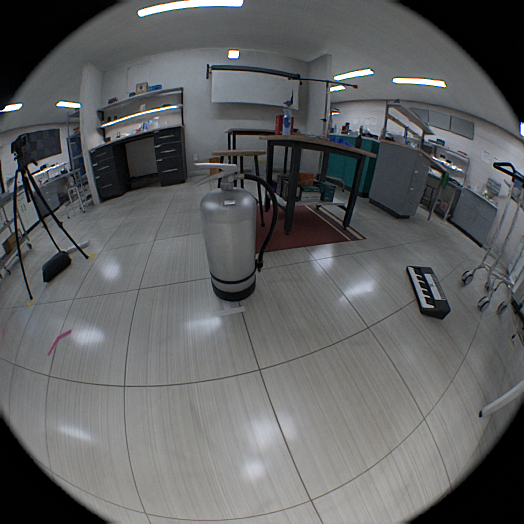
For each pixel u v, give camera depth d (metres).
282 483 0.204
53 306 0.525
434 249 1.155
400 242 1.176
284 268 0.864
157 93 1.560
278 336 0.577
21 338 0.284
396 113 2.613
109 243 1.023
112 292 0.675
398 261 0.958
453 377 0.325
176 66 1.389
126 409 0.315
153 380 0.415
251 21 0.764
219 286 0.646
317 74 1.753
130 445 0.227
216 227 0.486
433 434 0.188
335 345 0.543
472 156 1.227
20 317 0.365
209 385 0.432
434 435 0.183
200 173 2.766
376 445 0.248
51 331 0.417
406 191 1.400
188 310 0.645
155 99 1.683
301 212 1.444
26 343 0.289
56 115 1.199
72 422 0.186
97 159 1.560
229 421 0.352
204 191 1.926
